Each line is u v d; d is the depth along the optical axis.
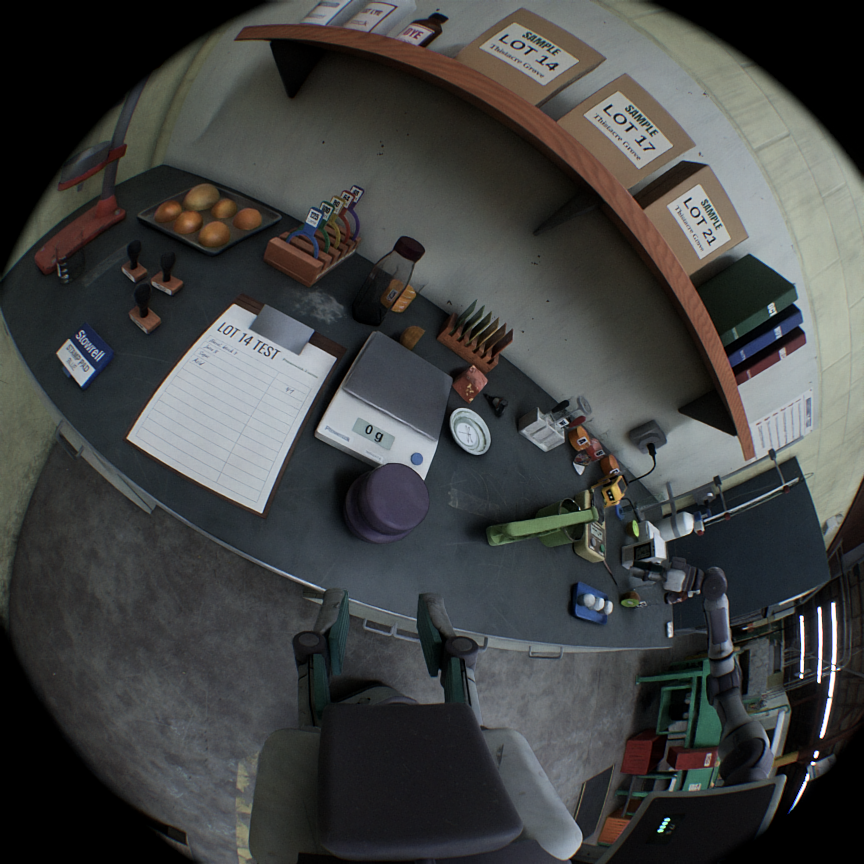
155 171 0.261
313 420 0.407
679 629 0.977
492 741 0.054
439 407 0.503
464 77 0.170
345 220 0.487
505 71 0.181
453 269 0.637
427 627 0.129
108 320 0.210
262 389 0.367
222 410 0.319
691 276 0.496
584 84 0.223
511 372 0.806
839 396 0.501
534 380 0.862
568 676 1.622
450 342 0.661
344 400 0.408
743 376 0.455
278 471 0.344
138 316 0.241
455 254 0.606
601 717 1.621
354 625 1.078
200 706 0.529
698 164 0.226
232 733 0.545
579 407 0.616
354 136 0.377
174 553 0.743
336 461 0.406
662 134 0.199
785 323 0.321
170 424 0.264
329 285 0.527
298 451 0.376
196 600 0.732
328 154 0.409
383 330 0.570
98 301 0.192
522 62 0.161
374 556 0.384
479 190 0.475
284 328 0.412
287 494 0.344
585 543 0.634
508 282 0.642
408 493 0.347
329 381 0.448
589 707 1.601
